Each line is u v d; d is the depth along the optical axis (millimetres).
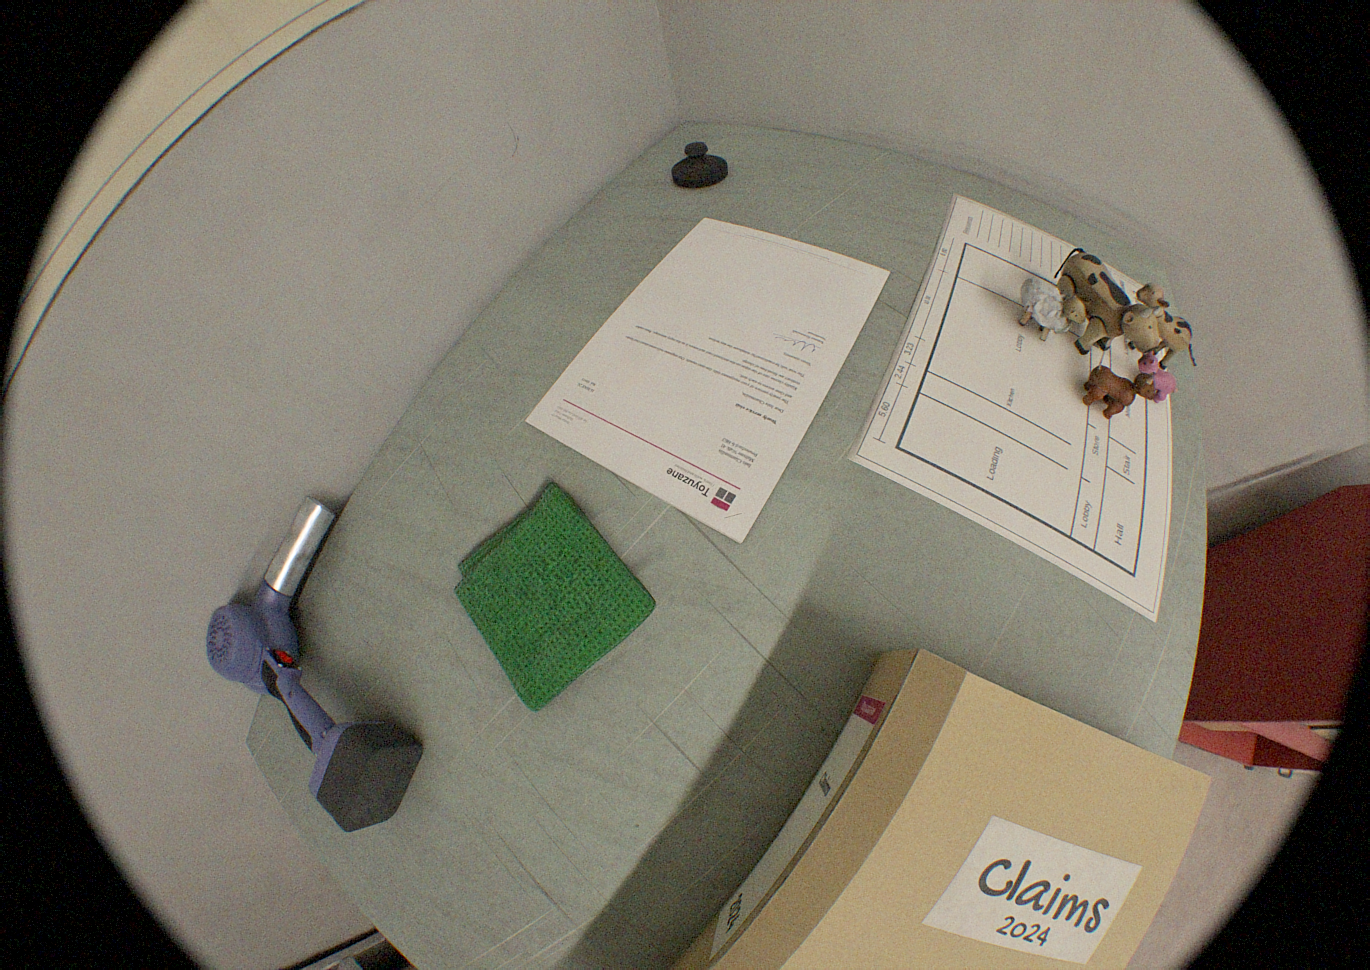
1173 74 152
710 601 280
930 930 119
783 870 156
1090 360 300
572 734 256
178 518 208
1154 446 256
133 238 110
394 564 329
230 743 267
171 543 203
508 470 345
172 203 126
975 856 132
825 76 423
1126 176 293
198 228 154
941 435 298
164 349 165
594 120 452
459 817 237
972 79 324
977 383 310
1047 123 313
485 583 291
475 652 288
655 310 385
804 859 149
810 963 123
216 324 200
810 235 405
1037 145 346
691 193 467
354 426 367
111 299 111
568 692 268
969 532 267
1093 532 245
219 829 233
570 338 393
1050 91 275
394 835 231
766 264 390
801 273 379
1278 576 344
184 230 144
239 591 278
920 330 337
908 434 303
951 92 356
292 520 326
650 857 215
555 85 372
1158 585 215
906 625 252
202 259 168
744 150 501
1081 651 216
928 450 295
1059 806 131
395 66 219
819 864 147
